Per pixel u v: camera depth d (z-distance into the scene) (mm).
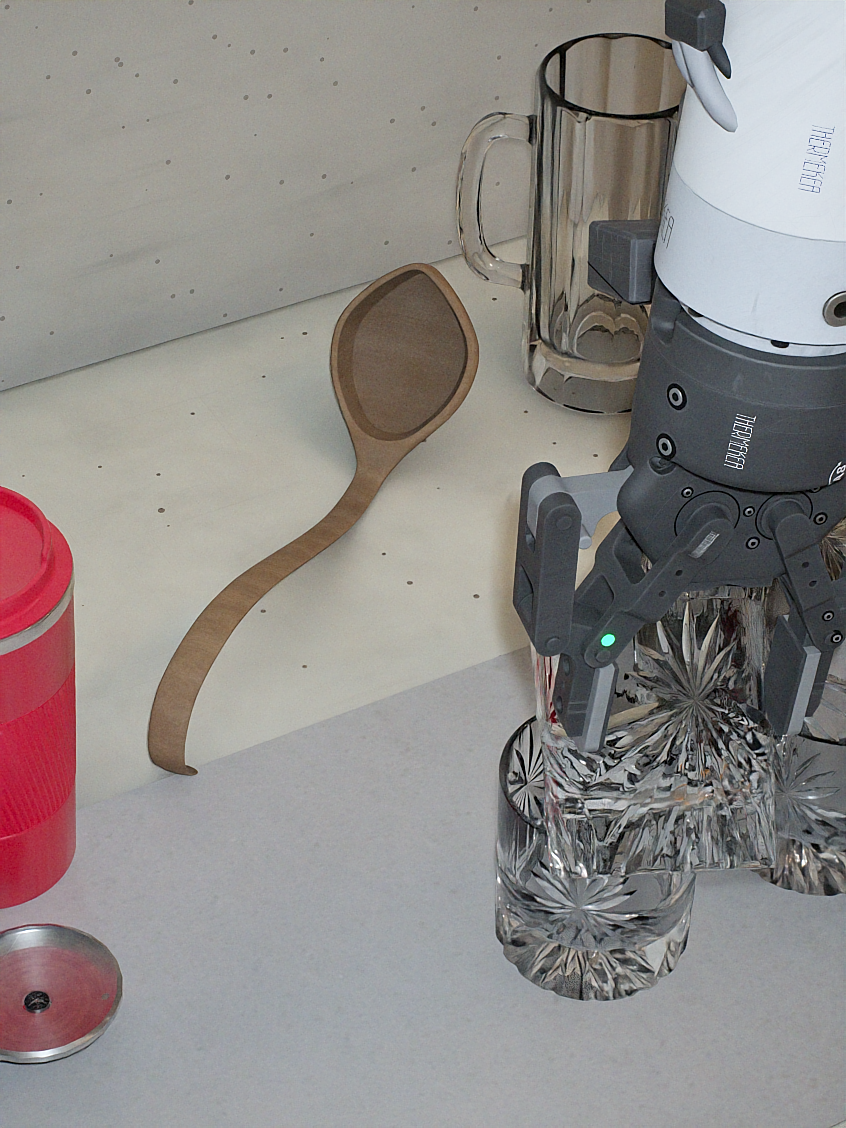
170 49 1325
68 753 1075
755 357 781
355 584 1263
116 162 1350
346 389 1330
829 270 759
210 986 1073
